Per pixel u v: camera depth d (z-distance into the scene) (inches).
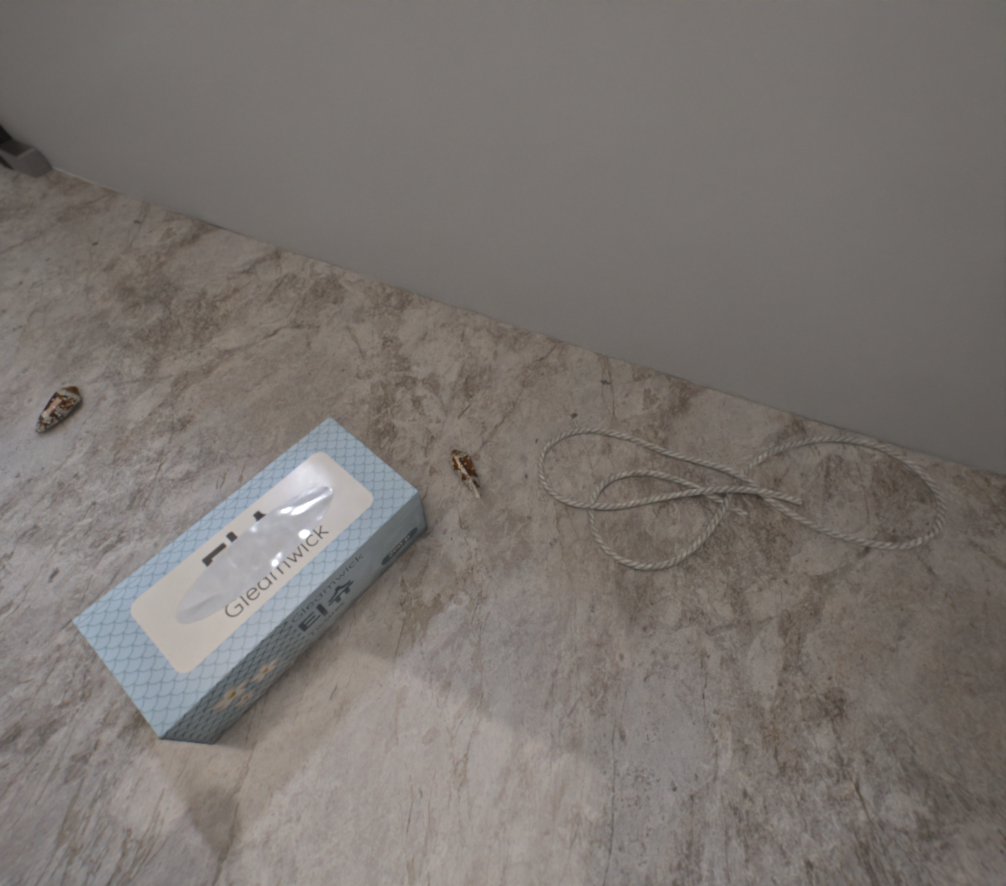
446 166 21.62
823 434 23.89
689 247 20.11
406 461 23.37
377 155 22.59
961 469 23.04
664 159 18.05
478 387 25.31
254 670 17.21
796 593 20.51
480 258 24.62
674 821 17.16
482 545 21.46
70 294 28.32
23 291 28.37
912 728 18.53
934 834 17.42
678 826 17.11
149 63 24.05
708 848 16.90
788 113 15.83
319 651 19.60
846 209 17.15
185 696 15.78
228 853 16.97
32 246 29.96
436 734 18.28
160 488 22.86
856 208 17.04
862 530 21.72
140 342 26.76
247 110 23.63
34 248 29.89
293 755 18.05
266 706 18.76
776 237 18.59
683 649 19.54
